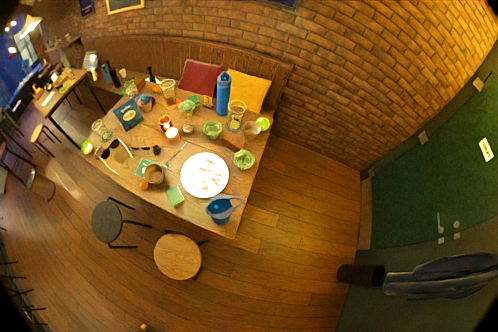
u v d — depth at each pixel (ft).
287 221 4.630
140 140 2.356
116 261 2.932
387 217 3.742
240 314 3.037
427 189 2.551
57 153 3.622
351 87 3.452
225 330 2.686
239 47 3.511
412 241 2.430
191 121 2.730
